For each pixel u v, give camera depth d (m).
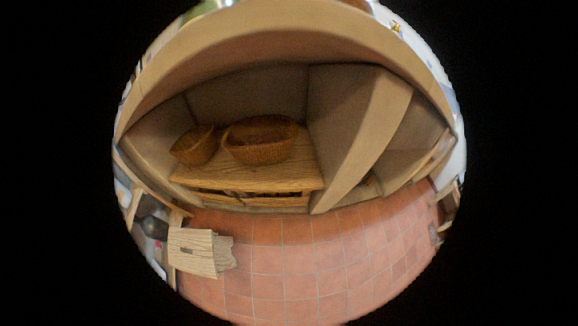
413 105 0.108
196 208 0.605
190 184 0.334
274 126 0.500
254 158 0.354
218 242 0.347
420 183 0.646
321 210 0.551
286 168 0.404
